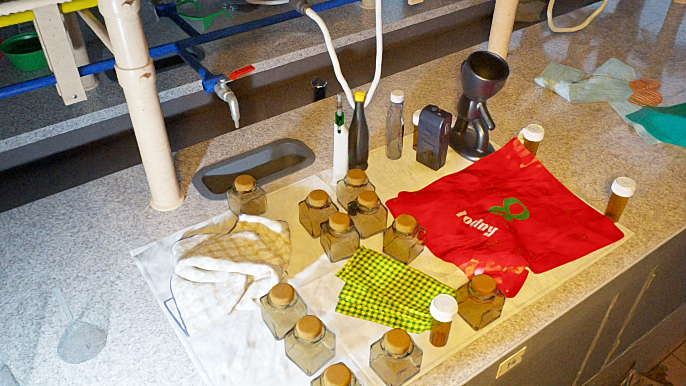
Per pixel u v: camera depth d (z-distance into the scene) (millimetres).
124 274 1044
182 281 997
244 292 990
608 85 1554
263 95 1712
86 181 1401
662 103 1505
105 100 1495
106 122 1486
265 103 1678
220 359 910
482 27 2082
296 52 1716
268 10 1936
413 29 1946
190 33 1376
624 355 1601
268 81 1713
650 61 1681
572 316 1025
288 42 1756
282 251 1066
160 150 1093
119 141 1529
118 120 1502
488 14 2129
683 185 1249
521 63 1665
